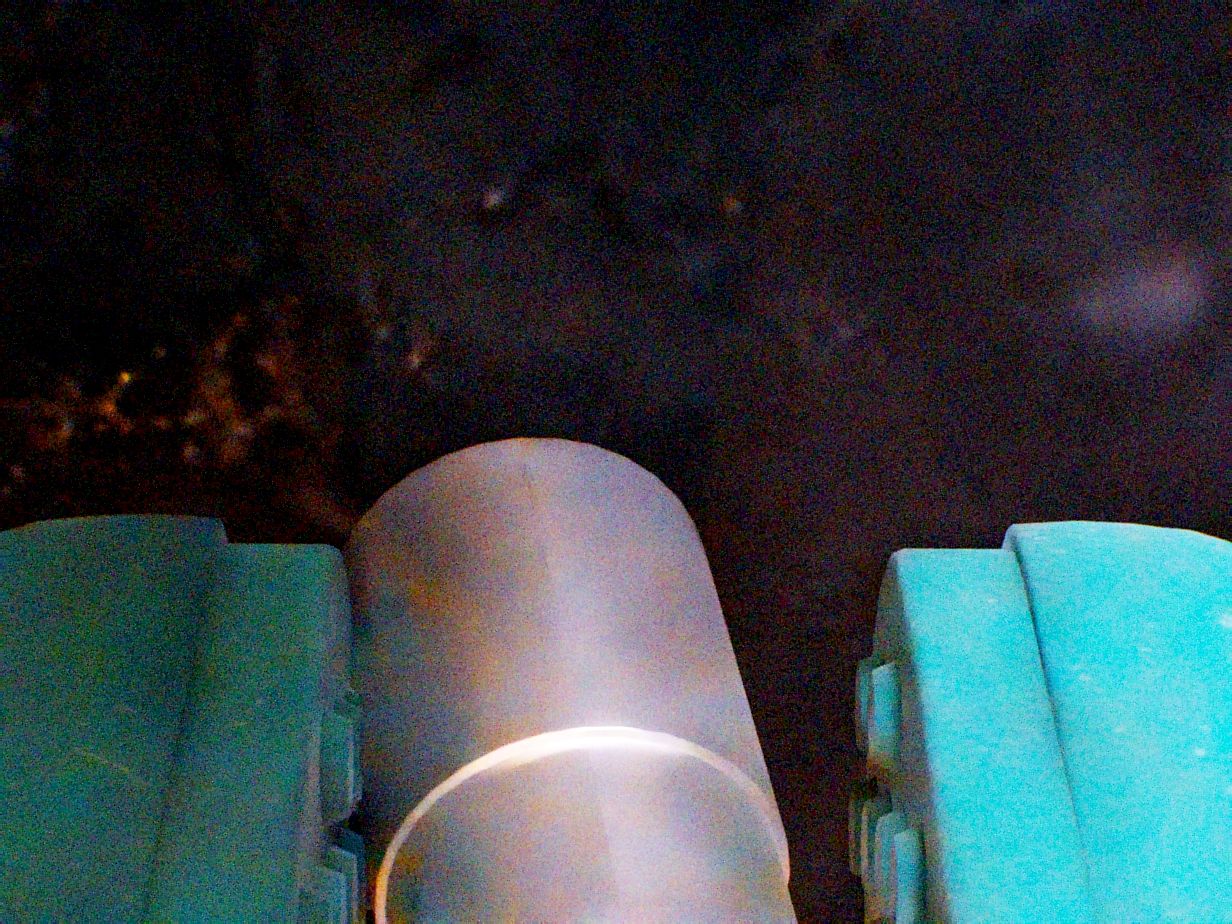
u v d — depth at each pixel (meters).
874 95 0.104
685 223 0.105
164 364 0.105
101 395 0.106
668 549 0.105
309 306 0.105
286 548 0.099
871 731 0.099
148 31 0.098
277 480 0.108
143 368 0.105
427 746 0.098
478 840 0.095
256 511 0.109
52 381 0.105
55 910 0.083
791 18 0.101
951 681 0.093
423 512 0.105
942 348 0.109
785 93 0.103
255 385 0.106
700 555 0.108
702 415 0.110
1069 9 0.103
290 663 0.093
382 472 0.109
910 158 0.105
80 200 0.101
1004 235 0.107
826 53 0.102
